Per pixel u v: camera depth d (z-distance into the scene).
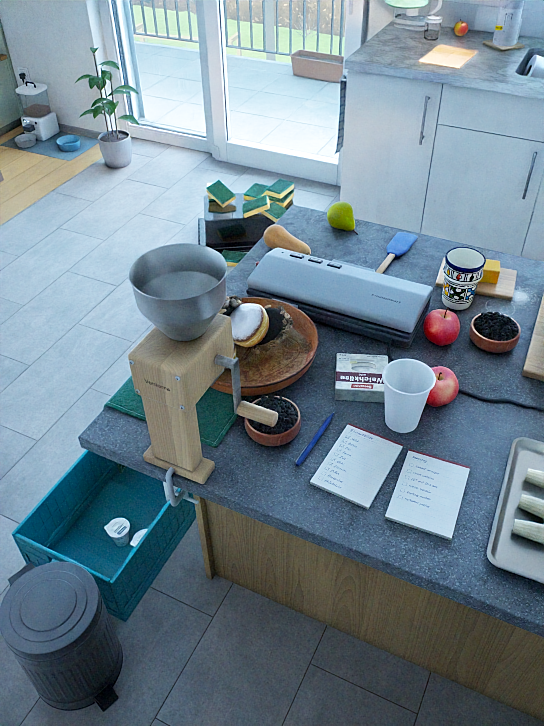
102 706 1.694
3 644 1.825
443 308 1.441
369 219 3.095
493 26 2.877
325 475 1.101
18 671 1.770
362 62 2.625
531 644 1.469
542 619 0.917
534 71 2.634
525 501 1.035
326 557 1.629
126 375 2.625
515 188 2.694
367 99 2.742
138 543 1.813
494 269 1.466
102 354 2.721
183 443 1.052
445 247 1.619
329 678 1.745
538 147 2.554
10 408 2.500
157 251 0.982
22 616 1.533
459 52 2.684
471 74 2.507
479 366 1.302
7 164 4.041
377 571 1.565
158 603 1.910
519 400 1.232
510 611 0.927
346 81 2.780
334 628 1.847
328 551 1.608
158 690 1.729
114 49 3.953
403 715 1.673
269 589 1.876
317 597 1.778
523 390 1.251
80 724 1.669
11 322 2.887
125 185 3.808
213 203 3.304
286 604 1.887
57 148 4.189
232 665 1.775
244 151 3.874
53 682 1.577
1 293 3.048
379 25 3.096
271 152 3.796
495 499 1.068
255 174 3.882
